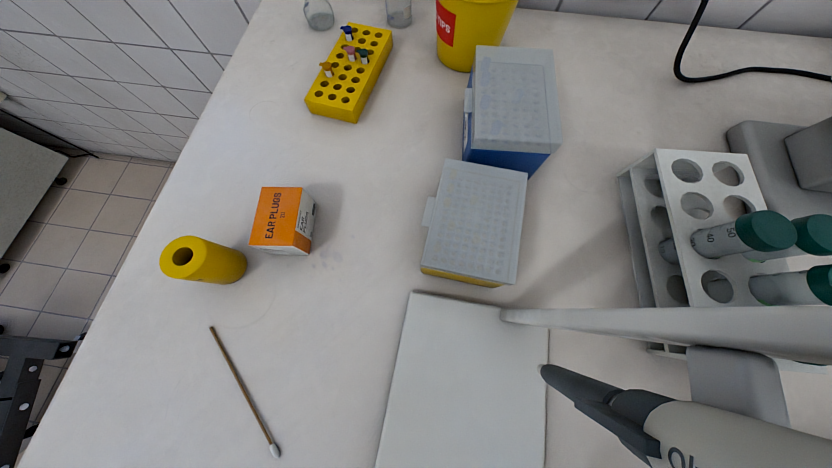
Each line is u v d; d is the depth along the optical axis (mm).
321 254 332
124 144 1286
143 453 266
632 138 388
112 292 317
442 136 389
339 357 294
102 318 307
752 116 402
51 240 1262
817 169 314
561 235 340
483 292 317
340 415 276
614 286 319
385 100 411
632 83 422
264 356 294
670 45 450
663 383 286
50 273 1211
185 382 286
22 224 1216
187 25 625
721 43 451
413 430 262
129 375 288
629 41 453
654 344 296
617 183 365
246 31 460
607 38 455
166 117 1008
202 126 395
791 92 417
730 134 380
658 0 450
